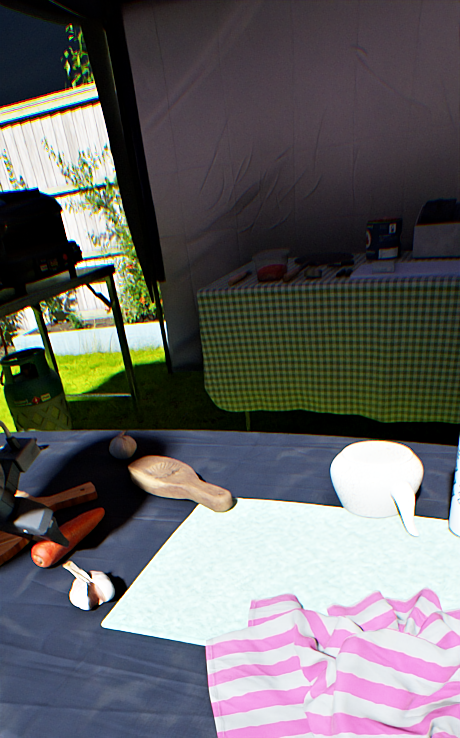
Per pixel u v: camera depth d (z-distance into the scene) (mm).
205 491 839
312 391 2417
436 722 510
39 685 642
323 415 2904
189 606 697
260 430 2806
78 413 3473
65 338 4547
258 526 805
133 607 711
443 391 2220
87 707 609
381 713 530
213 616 678
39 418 2718
